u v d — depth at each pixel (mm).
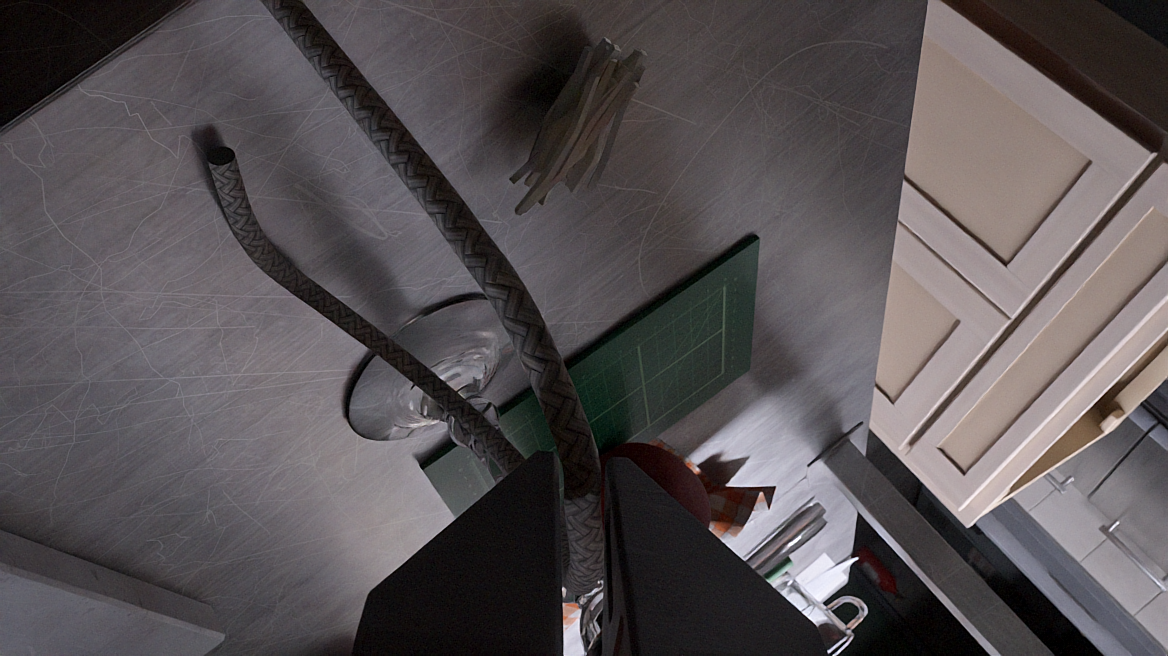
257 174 254
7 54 216
